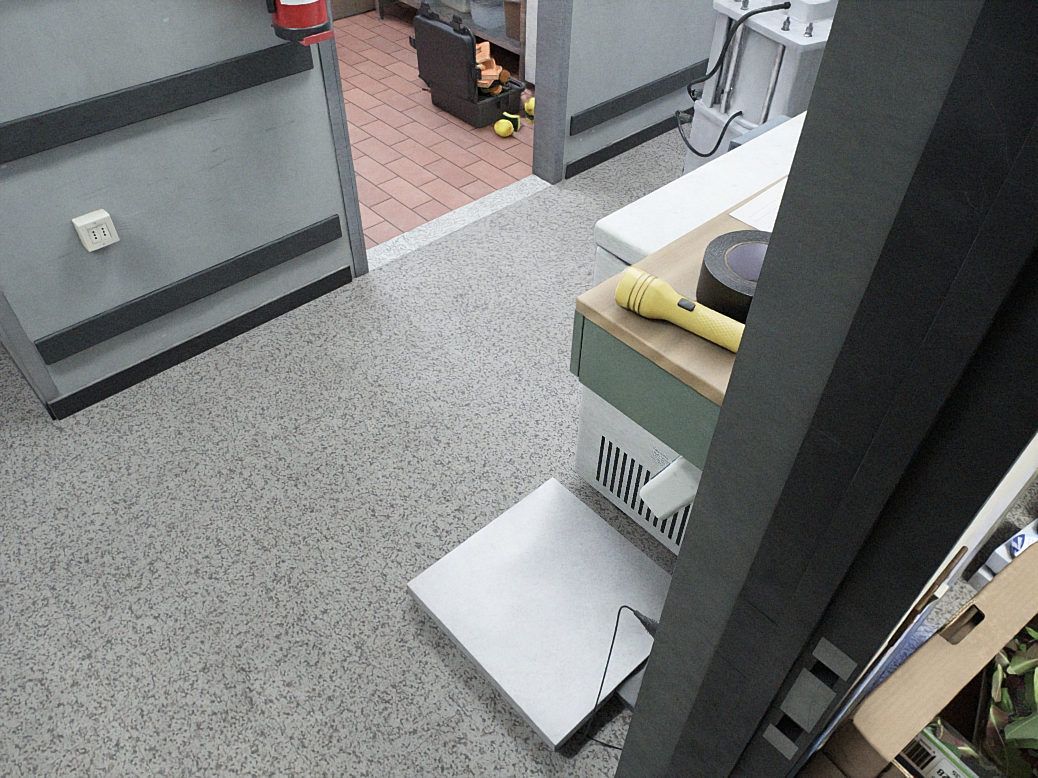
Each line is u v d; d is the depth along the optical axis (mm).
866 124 463
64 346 2238
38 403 2408
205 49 2081
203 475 2221
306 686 1792
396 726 1732
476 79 3550
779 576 719
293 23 2055
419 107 3900
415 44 3716
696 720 979
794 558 691
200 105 2152
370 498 2176
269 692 1781
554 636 1809
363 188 3343
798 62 2431
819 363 574
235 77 2161
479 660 1764
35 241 2045
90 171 2046
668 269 907
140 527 2092
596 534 2012
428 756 1688
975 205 433
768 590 741
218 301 2535
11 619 1895
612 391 908
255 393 2457
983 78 401
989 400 482
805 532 664
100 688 1779
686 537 812
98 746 1689
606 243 1635
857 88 457
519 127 3741
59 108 1905
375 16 4763
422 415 2405
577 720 1672
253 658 1838
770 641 758
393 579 1995
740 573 772
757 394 637
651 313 822
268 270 2606
